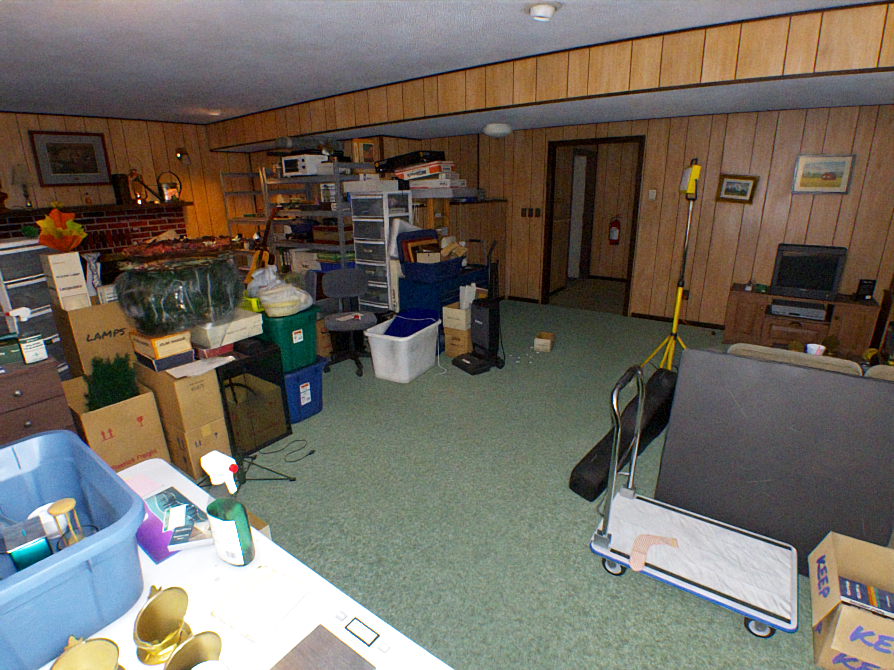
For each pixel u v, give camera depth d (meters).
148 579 0.959
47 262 2.753
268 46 2.692
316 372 3.149
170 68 3.042
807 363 1.913
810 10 2.139
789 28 2.217
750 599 1.534
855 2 2.014
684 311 5.162
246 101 4.291
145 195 5.144
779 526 1.821
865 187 3.934
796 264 3.988
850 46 2.096
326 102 4.253
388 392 3.604
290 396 3.047
